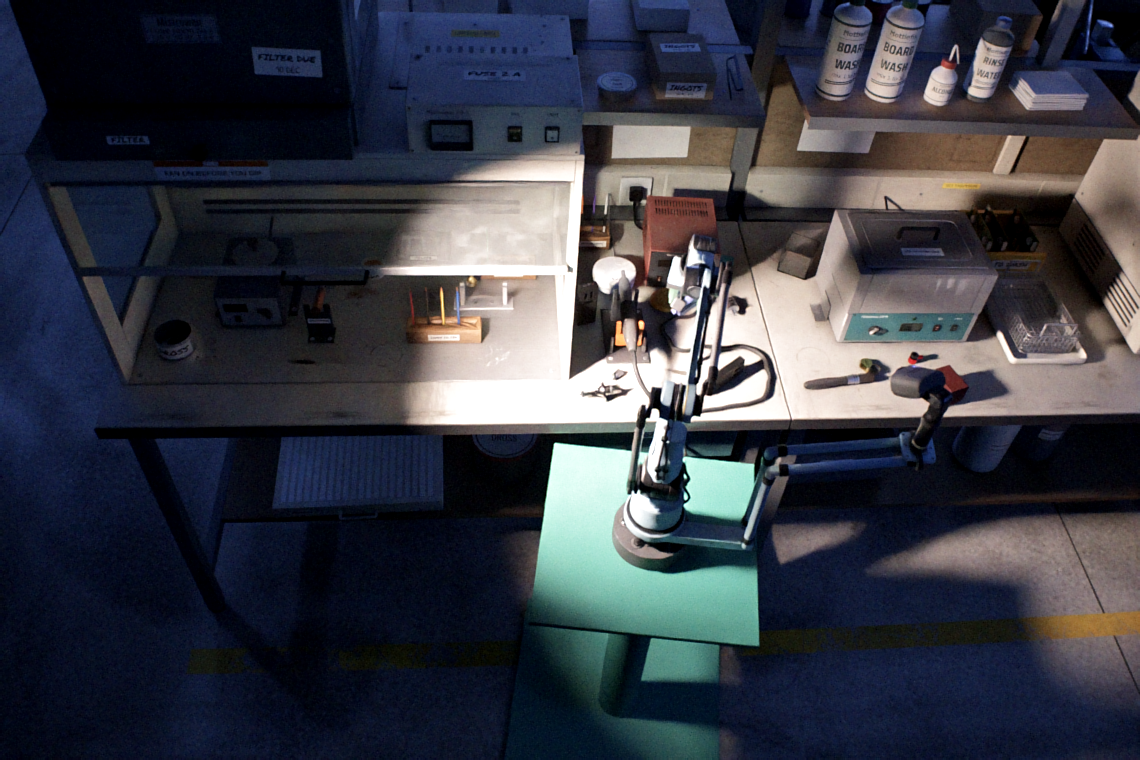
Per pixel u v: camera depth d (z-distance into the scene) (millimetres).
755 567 1974
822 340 2330
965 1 2481
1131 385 2301
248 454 2850
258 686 2566
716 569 1964
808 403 2188
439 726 2530
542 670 2642
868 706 2649
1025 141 2602
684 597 1916
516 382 2170
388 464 2807
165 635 2643
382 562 2852
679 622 1877
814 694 2663
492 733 2528
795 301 2418
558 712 2564
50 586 2714
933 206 2705
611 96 2121
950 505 2925
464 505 2783
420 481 2772
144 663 2582
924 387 1623
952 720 2635
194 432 2030
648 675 2653
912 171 2644
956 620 2850
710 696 2623
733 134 2521
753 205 2656
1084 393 2271
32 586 2709
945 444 3065
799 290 2447
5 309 3439
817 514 3079
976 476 2985
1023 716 2654
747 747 2548
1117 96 2510
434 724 2533
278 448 2873
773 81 2410
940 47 2431
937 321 2279
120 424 2011
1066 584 2960
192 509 2927
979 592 2921
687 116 2125
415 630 2712
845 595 2884
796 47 2376
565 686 2615
